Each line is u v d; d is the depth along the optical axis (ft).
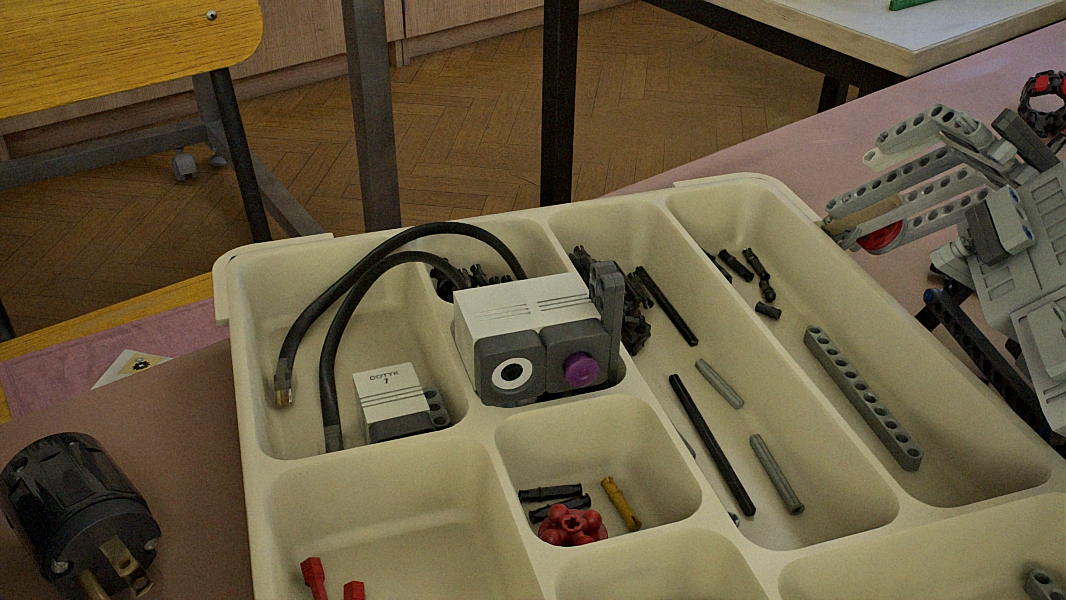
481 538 1.123
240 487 1.210
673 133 7.384
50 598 1.071
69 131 7.069
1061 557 1.076
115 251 5.942
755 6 2.809
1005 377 1.238
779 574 0.950
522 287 1.189
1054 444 1.169
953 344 1.466
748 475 1.220
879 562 1.008
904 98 2.211
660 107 7.769
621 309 1.139
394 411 1.193
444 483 1.135
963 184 1.377
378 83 3.977
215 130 6.497
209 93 6.489
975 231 1.056
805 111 7.741
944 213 1.440
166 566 1.109
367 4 3.774
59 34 2.720
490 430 1.111
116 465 1.112
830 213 1.486
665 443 1.114
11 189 6.554
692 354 1.417
